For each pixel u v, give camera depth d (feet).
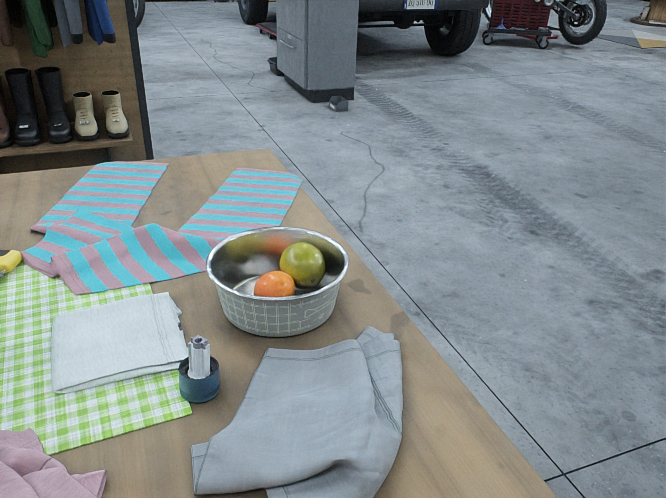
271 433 1.973
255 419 2.040
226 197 3.792
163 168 4.189
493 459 2.012
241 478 1.828
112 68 9.815
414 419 2.162
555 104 15.750
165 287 2.870
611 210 9.911
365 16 19.429
